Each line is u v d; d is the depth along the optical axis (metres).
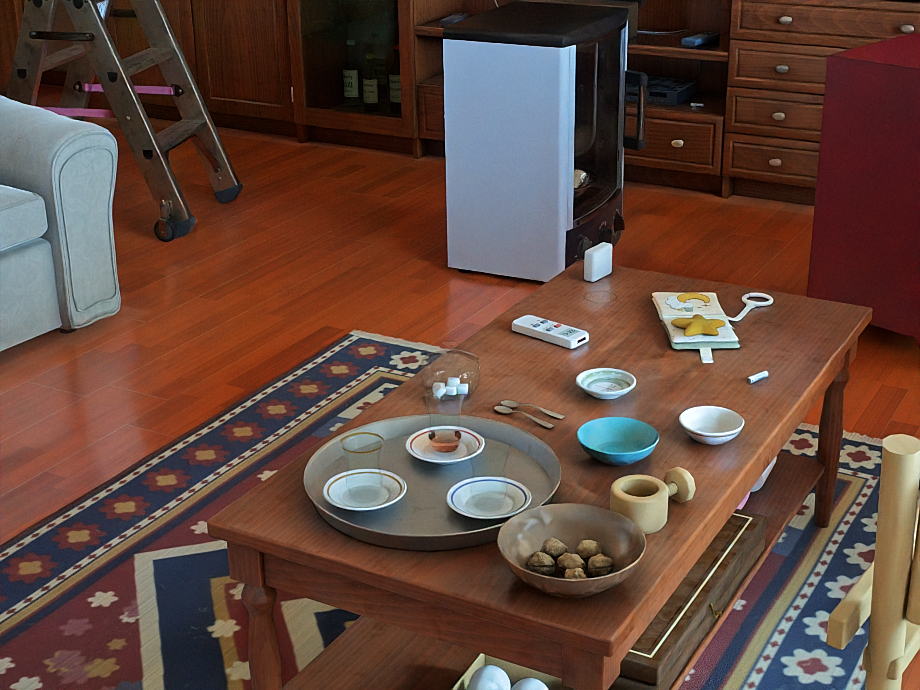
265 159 5.348
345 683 2.060
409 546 1.804
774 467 2.661
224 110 5.700
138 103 4.335
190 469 2.989
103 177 3.634
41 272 3.573
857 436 3.073
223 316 3.836
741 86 4.591
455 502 1.890
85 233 3.622
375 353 3.554
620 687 2.017
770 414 2.165
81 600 2.529
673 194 4.833
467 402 2.224
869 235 3.441
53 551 2.684
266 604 1.938
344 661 2.110
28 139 3.537
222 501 2.860
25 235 3.468
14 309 3.526
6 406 3.318
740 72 4.575
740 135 4.650
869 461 2.970
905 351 3.534
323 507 1.910
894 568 1.100
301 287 4.037
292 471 2.017
